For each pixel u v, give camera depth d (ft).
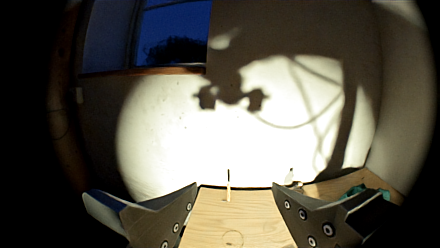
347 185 0.956
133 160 1.217
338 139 1.174
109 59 1.694
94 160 1.259
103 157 1.238
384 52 1.027
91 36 1.161
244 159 1.188
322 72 1.106
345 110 1.142
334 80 1.113
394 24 0.762
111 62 1.758
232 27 1.074
